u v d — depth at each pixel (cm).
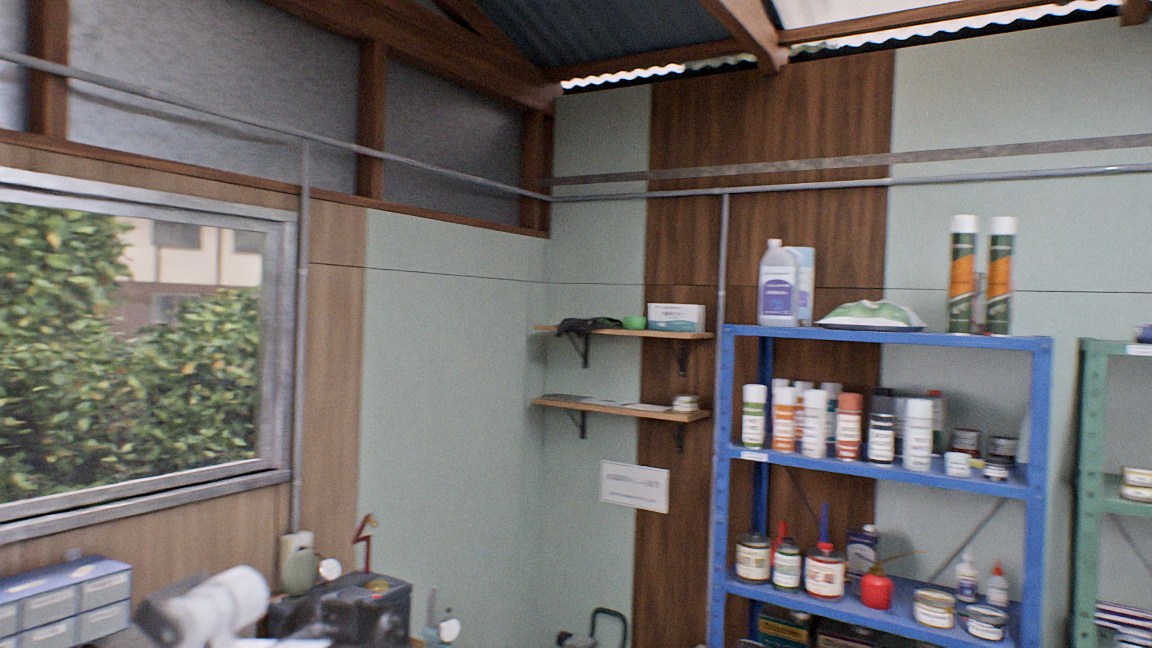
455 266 270.7
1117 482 207.4
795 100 268.8
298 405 211.6
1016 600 233.4
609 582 307.8
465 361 277.8
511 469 306.0
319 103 226.9
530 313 313.2
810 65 266.2
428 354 260.3
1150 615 210.4
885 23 249.9
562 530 319.7
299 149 221.4
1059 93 228.0
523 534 315.4
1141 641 191.7
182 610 82.7
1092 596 187.0
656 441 296.9
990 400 236.9
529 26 297.3
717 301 283.8
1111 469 221.1
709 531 285.3
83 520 165.0
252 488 200.5
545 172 325.5
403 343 249.6
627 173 303.9
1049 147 229.1
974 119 239.6
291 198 209.5
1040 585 192.6
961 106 241.5
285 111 216.8
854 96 258.4
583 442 314.4
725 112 282.4
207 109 184.7
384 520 245.5
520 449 310.9
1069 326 226.4
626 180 304.1
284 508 211.8
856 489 257.6
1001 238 210.4
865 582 222.5
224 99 200.5
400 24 242.7
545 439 324.4
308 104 223.5
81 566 161.7
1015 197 233.7
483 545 291.9
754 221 276.4
